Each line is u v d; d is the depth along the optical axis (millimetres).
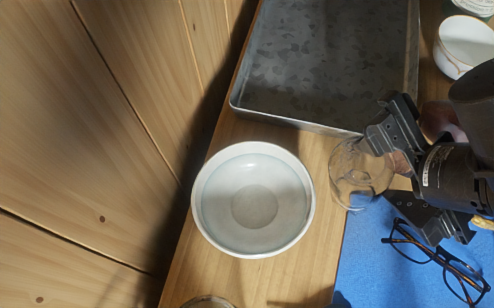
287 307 412
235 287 423
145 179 405
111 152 318
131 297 430
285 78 532
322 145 491
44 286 253
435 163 284
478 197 247
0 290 206
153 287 505
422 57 546
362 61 541
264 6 562
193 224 454
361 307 405
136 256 423
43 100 216
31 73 200
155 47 355
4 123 188
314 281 423
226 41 604
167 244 531
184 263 435
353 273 421
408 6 585
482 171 220
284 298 416
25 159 211
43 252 246
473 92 205
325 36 562
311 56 546
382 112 311
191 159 561
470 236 333
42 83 212
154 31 344
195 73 491
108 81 287
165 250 527
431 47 554
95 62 263
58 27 213
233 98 495
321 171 477
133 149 360
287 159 435
